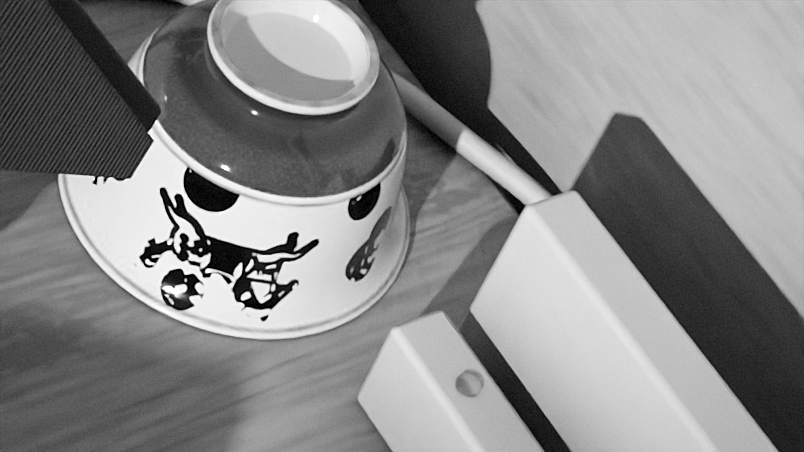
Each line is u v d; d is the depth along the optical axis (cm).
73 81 11.0
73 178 46.8
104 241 45.9
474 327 45.3
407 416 44.1
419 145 51.5
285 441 44.5
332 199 44.5
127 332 45.0
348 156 44.5
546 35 50.5
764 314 46.8
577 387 42.9
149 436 43.5
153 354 44.9
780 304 46.3
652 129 48.3
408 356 43.5
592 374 42.3
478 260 49.6
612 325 41.4
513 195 53.2
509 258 43.6
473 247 49.8
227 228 44.4
